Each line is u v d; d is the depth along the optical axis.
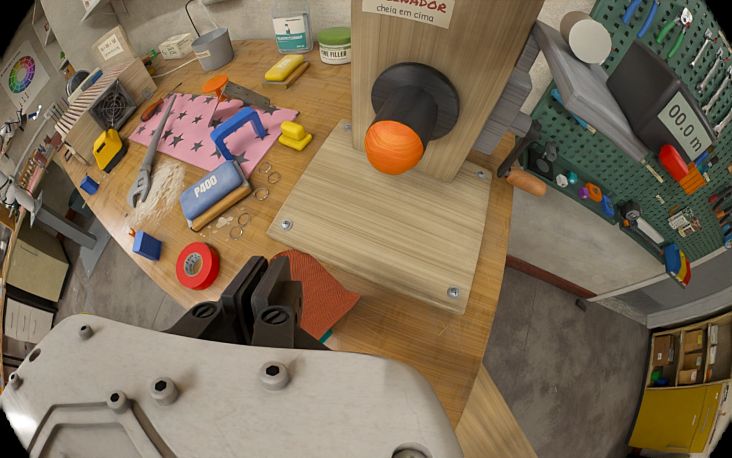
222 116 0.376
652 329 0.996
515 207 0.823
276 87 0.410
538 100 0.443
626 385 0.862
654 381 0.754
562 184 0.506
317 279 0.169
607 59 0.240
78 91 0.328
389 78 0.192
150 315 1.002
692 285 0.533
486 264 0.287
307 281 0.155
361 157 0.322
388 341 0.248
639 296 0.967
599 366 0.959
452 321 0.258
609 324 1.071
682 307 0.684
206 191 0.272
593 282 0.972
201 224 0.281
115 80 0.296
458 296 0.251
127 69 0.325
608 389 0.879
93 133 0.312
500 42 0.130
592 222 0.663
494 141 0.238
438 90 0.184
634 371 0.896
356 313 0.259
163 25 0.502
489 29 0.125
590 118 0.063
